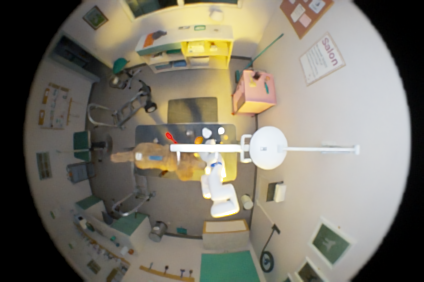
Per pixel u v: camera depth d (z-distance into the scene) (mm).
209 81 2005
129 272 567
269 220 1260
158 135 1151
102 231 1031
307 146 774
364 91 206
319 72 525
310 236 499
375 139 173
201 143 1169
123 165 1940
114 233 1050
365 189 197
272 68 1236
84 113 1704
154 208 1970
